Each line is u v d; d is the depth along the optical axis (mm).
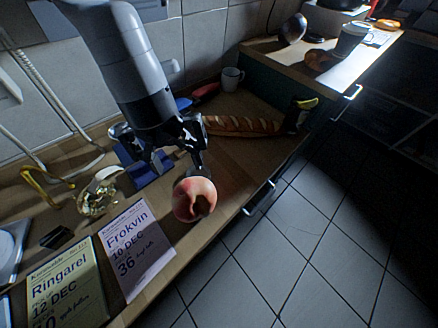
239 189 484
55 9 292
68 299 315
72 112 487
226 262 953
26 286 333
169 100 251
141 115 231
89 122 537
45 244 340
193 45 637
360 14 1005
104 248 368
